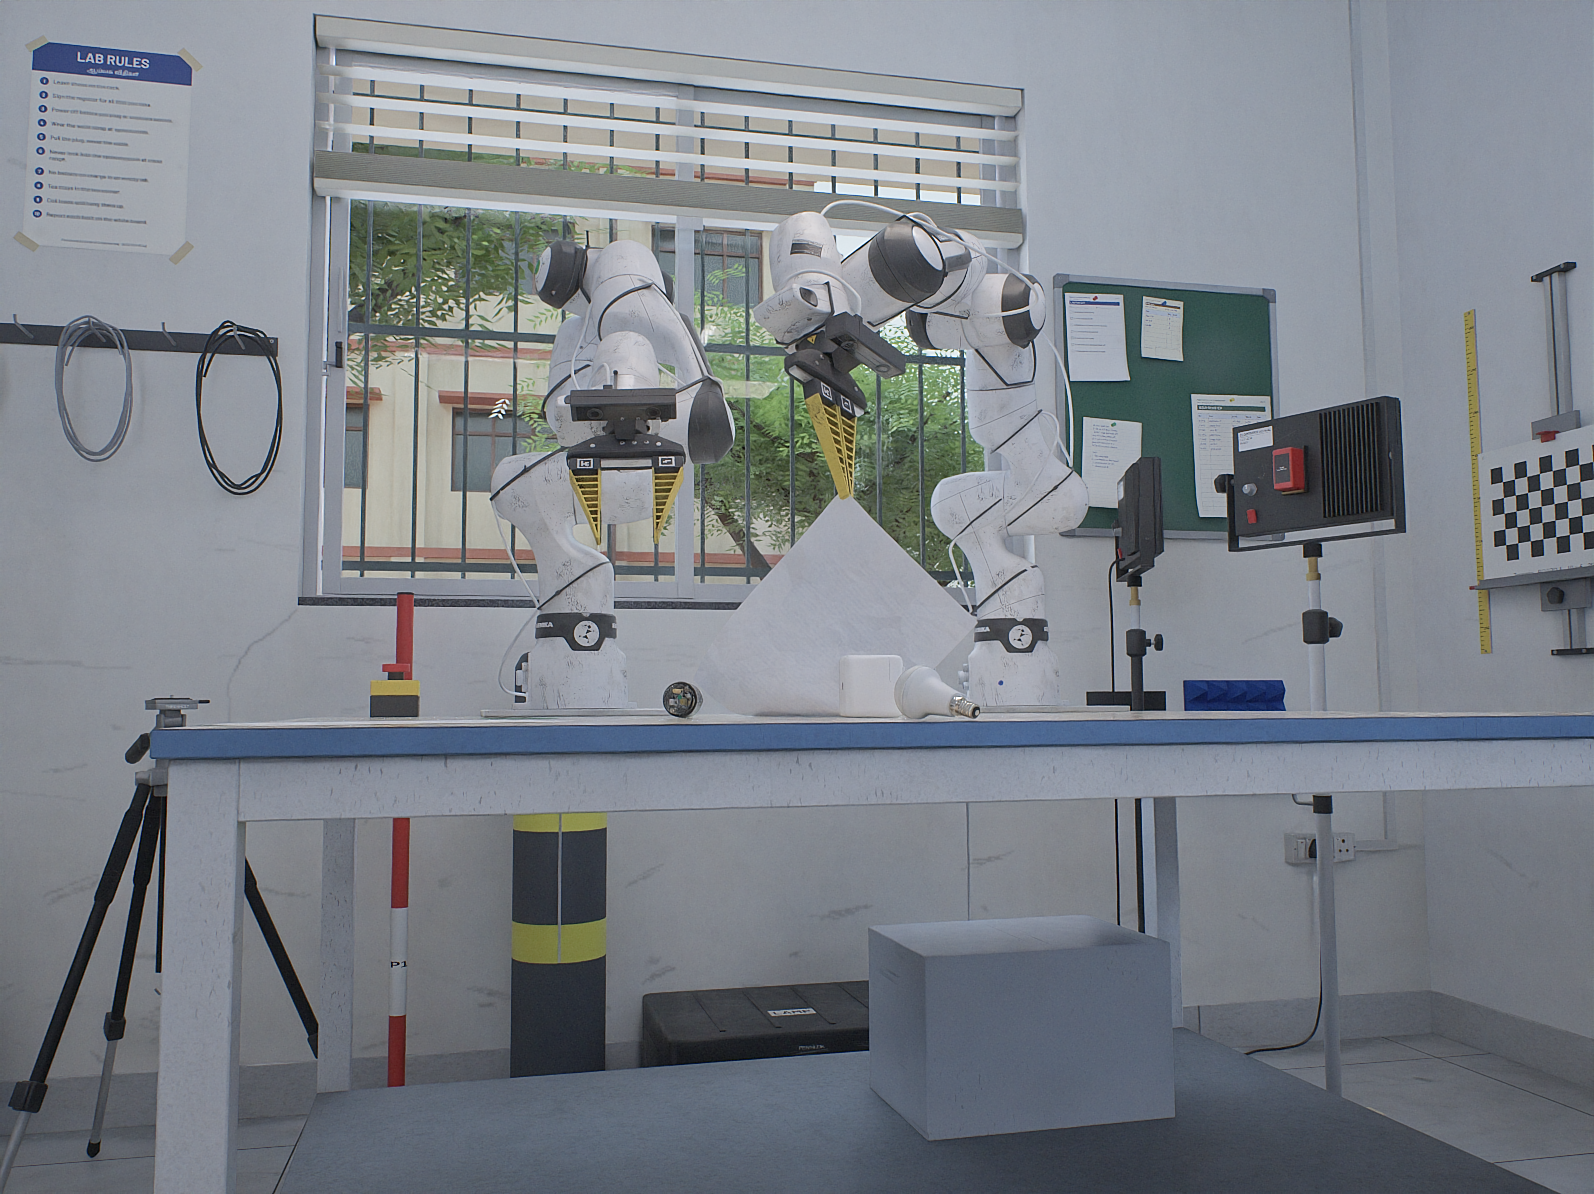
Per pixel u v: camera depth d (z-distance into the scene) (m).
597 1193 1.500
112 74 2.646
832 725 1.005
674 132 2.945
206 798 0.899
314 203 2.773
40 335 2.573
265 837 2.592
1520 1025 2.856
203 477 2.622
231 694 2.600
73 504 2.564
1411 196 3.251
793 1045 2.368
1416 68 3.239
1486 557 2.932
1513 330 2.917
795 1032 2.374
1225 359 3.153
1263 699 3.078
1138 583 2.772
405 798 0.931
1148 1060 1.757
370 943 2.619
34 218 2.591
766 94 3.057
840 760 1.014
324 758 0.920
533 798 0.954
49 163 2.605
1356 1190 1.494
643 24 2.906
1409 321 3.252
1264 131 3.242
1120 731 1.066
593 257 1.959
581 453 1.561
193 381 2.633
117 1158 2.311
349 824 1.942
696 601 2.827
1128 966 1.761
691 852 2.778
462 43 2.816
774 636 1.478
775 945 2.801
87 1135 2.437
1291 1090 1.881
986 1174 1.552
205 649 2.596
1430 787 1.147
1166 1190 1.498
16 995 2.471
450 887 2.662
